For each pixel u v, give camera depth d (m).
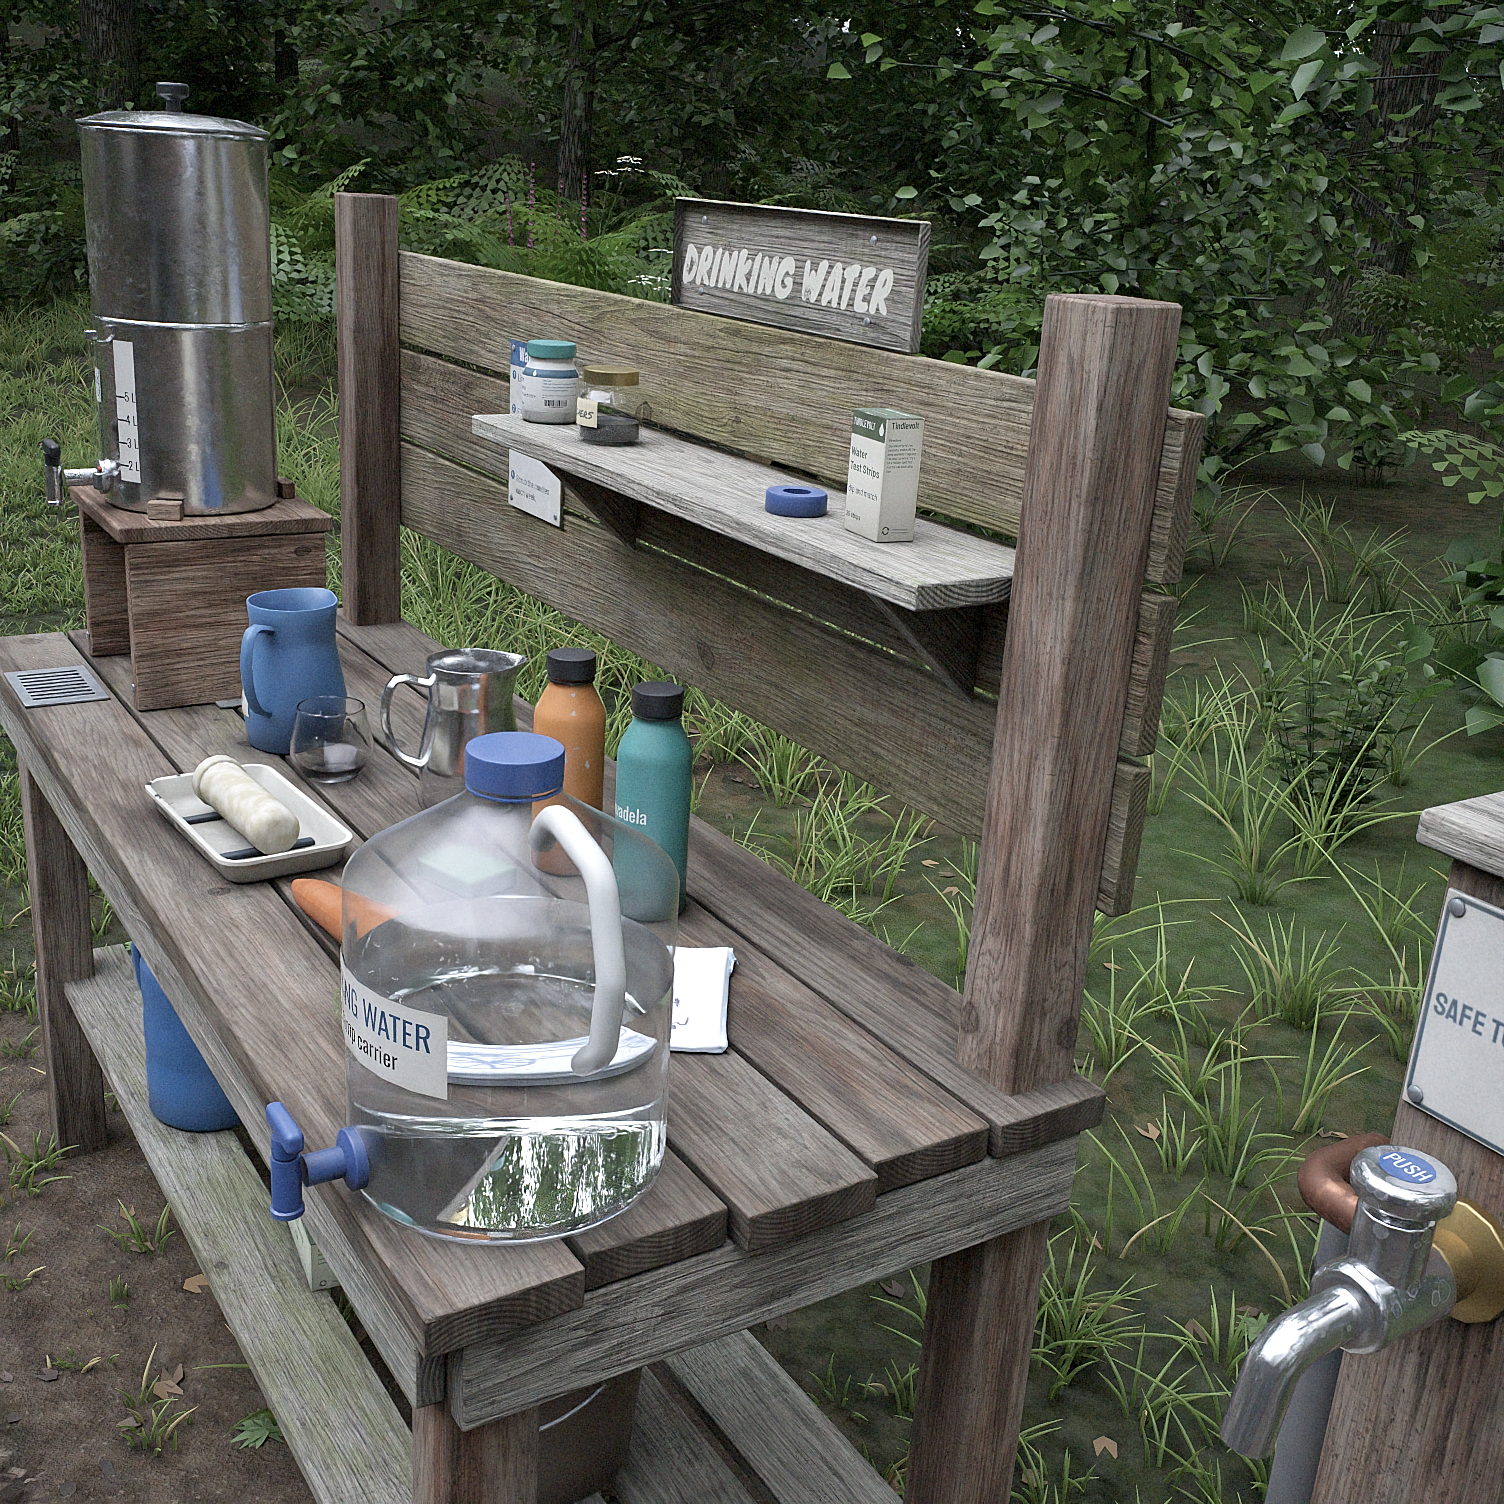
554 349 1.792
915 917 3.555
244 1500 1.922
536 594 2.132
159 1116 2.105
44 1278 2.268
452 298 2.235
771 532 1.369
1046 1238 1.424
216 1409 2.057
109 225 1.965
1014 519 1.348
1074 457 1.181
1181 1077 2.934
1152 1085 2.950
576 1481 1.548
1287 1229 2.396
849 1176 1.217
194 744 1.984
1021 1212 1.356
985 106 17.194
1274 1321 0.715
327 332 12.155
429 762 1.806
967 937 3.479
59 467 2.061
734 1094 1.315
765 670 1.694
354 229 2.325
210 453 2.056
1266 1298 2.398
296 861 1.640
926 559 1.295
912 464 1.332
